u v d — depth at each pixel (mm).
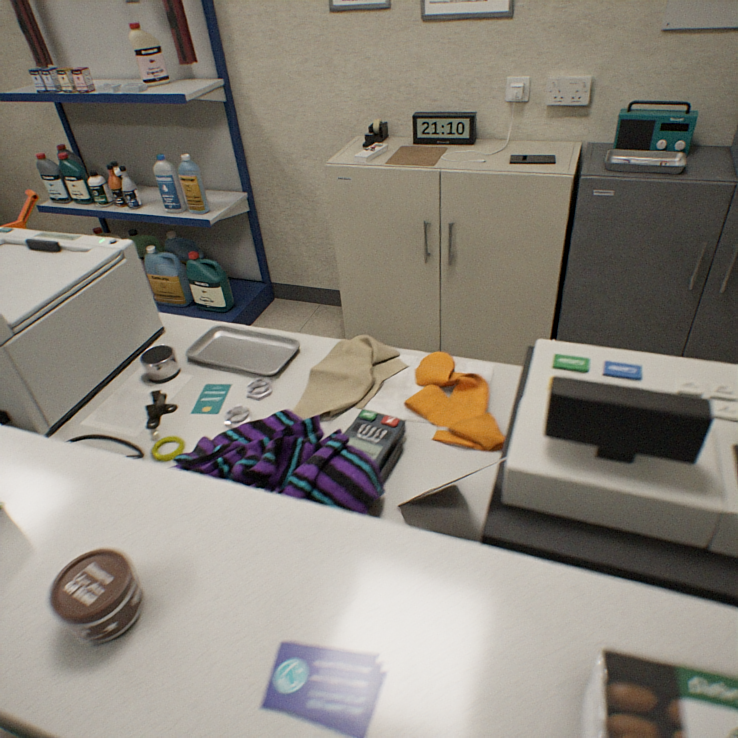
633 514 638
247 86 2475
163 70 2406
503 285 2210
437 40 2117
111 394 1115
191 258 2720
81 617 476
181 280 2831
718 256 1879
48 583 560
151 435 998
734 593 591
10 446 721
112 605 486
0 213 3502
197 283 2766
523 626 491
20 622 530
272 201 2782
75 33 2565
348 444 885
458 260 2212
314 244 2848
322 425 1001
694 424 582
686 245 1892
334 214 2277
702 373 807
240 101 2527
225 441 971
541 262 2101
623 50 1942
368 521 590
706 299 1976
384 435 919
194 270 2732
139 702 466
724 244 1851
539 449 677
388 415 956
